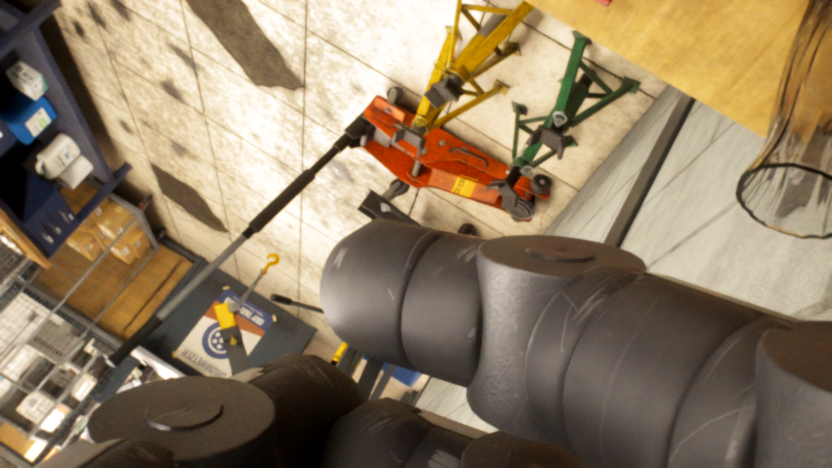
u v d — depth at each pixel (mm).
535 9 1990
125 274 6202
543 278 84
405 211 3444
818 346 63
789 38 582
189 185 4878
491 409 91
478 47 1927
